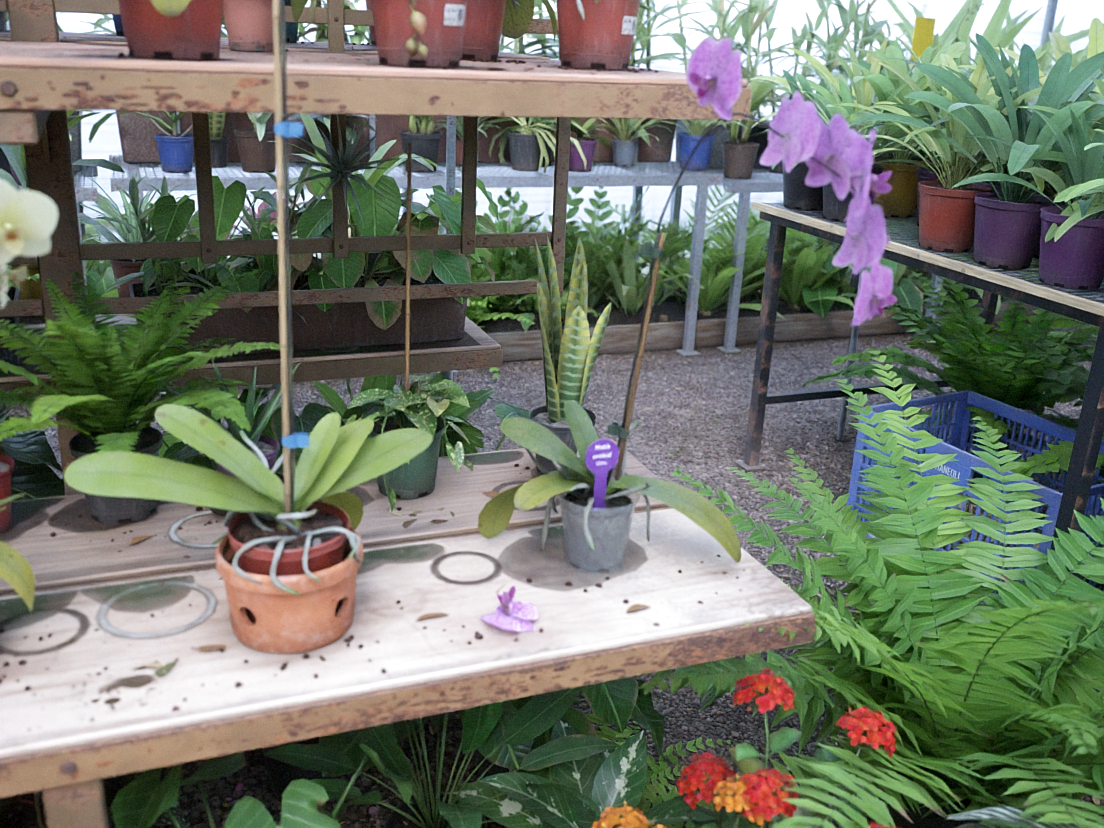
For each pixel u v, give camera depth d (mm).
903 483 1767
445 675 1122
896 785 1274
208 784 1829
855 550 1655
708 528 1307
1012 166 1998
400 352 2198
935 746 1501
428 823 1549
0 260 916
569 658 1172
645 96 1268
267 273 2069
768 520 2941
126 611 1205
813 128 1068
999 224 2283
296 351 2167
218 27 1137
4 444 1748
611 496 1306
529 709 1496
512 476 1614
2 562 1053
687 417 3704
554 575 1328
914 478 1831
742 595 1302
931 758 1456
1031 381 3032
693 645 1229
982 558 1756
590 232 4351
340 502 1269
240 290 2036
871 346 4677
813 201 2967
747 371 4240
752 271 4716
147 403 1385
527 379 4024
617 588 1304
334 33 1639
